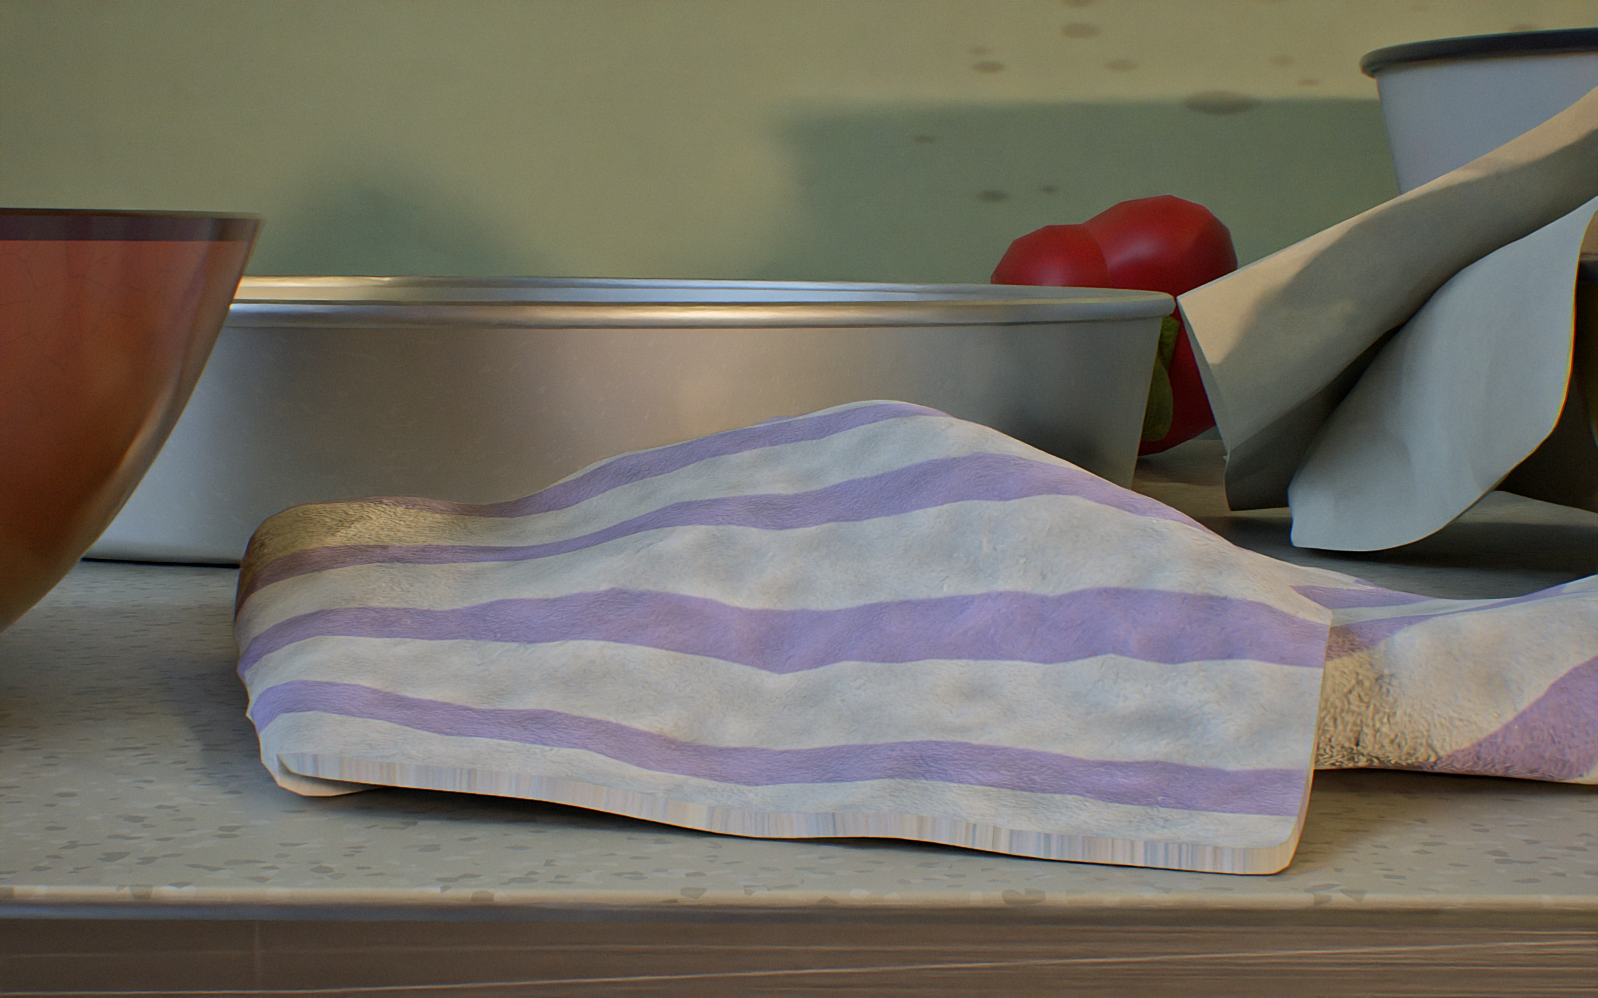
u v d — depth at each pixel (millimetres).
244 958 280
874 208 941
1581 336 511
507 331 534
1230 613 329
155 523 548
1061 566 340
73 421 371
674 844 303
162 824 312
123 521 549
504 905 281
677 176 939
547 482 542
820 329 553
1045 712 324
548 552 378
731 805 308
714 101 937
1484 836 311
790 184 940
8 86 934
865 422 387
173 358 386
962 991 281
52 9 932
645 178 939
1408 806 327
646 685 339
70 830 308
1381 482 570
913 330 565
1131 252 808
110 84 934
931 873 291
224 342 535
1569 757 332
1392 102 740
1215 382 593
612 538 373
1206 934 281
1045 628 334
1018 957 281
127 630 463
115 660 430
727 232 941
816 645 344
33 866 290
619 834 308
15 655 435
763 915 281
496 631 352
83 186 937
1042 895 283
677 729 332
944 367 573
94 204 937
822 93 937
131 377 378
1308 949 281
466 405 536
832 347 556
